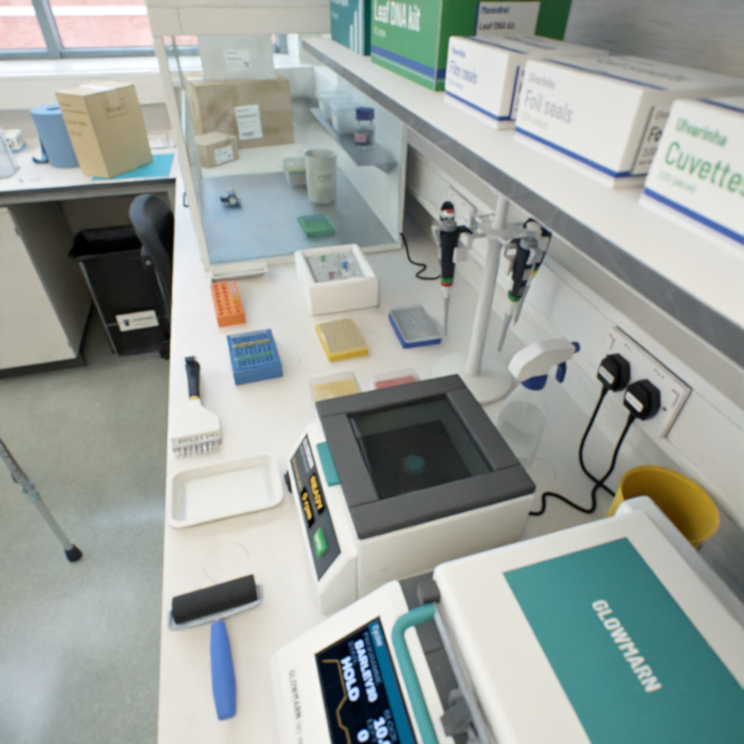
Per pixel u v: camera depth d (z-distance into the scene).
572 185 0.345
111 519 1.772
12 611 1.518
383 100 0.596
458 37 0.515
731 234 0.261
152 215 1.517
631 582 0.429
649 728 0.347
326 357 1.053
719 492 0.610
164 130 2.455
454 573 0.434
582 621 0.403
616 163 0.331
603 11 0.732
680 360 0.635
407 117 0.532
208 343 1.087
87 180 1.883
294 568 0.685
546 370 0.709
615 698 0.361
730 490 0.595
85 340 2.605
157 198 1.584
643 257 0.260
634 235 0.281
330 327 1.115
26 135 2.325
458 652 0.419
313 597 0.654
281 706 0.486
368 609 0.494
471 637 0.394
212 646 0.580
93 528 1.743
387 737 0.417
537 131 0.401
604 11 0.730
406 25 0.631
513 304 0.792
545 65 0.378
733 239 0.260
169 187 1.970
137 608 1.530
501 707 0.357
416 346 1.082
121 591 1.570
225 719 0.540
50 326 2.202
